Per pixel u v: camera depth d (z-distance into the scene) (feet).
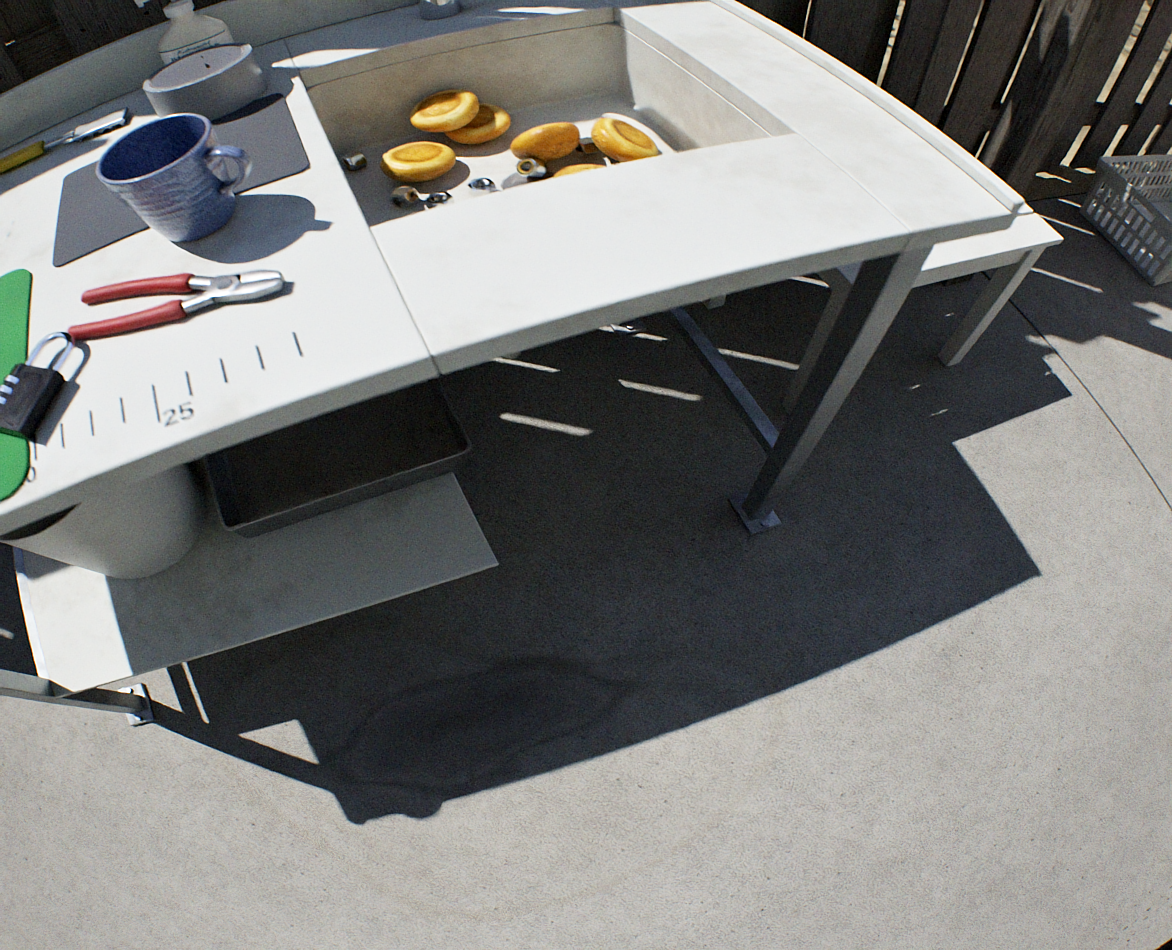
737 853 3.611
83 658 3.234
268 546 3.479
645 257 1.590
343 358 1.501
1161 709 3.747
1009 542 4.336
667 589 4.313
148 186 1.389
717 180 1.703
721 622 4.215
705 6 2.198
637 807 3.765
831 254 1.620
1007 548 4.319
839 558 4.350
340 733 3.989
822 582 4.291
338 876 3.592
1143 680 3.853
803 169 1.723
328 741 3.968
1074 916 3.157
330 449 3.679
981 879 3.390
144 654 3.246
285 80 2.050
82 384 1.515
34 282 1.691
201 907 3.452
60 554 2.790
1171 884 3.127
